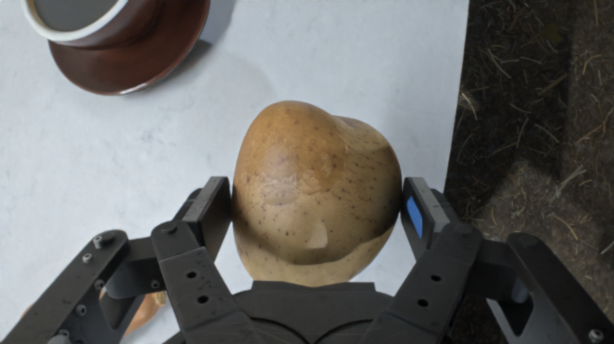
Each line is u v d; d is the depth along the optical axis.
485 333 1.067
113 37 0.208
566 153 1.045
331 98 0.251
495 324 1.064
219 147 0.259
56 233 0.272
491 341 1.064
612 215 1.027
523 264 0.084
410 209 0.128
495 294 0.096
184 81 0.262
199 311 0.067
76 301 0.074
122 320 0.093
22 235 0.276
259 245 0.125
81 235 0.270
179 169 0.262
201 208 0.116
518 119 1.061
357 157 0.126
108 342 0.085
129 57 0.257
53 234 0.272
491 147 1.070
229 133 0.258
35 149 0.274
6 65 0.279
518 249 0.089
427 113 0.245
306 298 0.078
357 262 0.131
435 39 0.244
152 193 0.264
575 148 1.042
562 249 1.044
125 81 0.249
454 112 0.243
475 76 1.075
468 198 1.076
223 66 0.259
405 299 0.069
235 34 0.258
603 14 1.029
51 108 0.273
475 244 0.093
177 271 0.078
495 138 1.068
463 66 1.079
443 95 0.244
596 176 1.034
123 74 0.253
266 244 0.124
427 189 0.126
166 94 0.263
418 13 0.246
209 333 0.059
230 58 0.258
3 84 0.279
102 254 0.091
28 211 0.275
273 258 0.123
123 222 0.266
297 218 0.121
